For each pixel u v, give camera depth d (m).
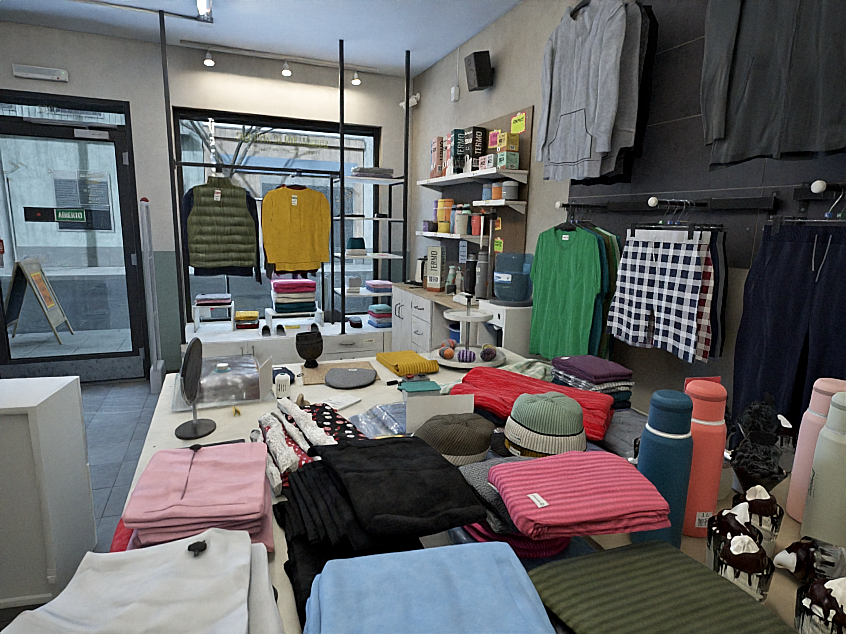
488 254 3.480
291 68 4.361
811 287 1.427
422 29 3.553
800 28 1.278
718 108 1.475
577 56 2.167
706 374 2.022
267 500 1.016
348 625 0.568
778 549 1.010
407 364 2.206
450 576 0.644
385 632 0.558
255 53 4.091
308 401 1.838
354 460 0.933
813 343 1.419
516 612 0.585
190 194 3.889
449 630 0.563
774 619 0.660
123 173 4.040
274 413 1.476
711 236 1.780
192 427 1.579
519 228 3.199
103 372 4.247
